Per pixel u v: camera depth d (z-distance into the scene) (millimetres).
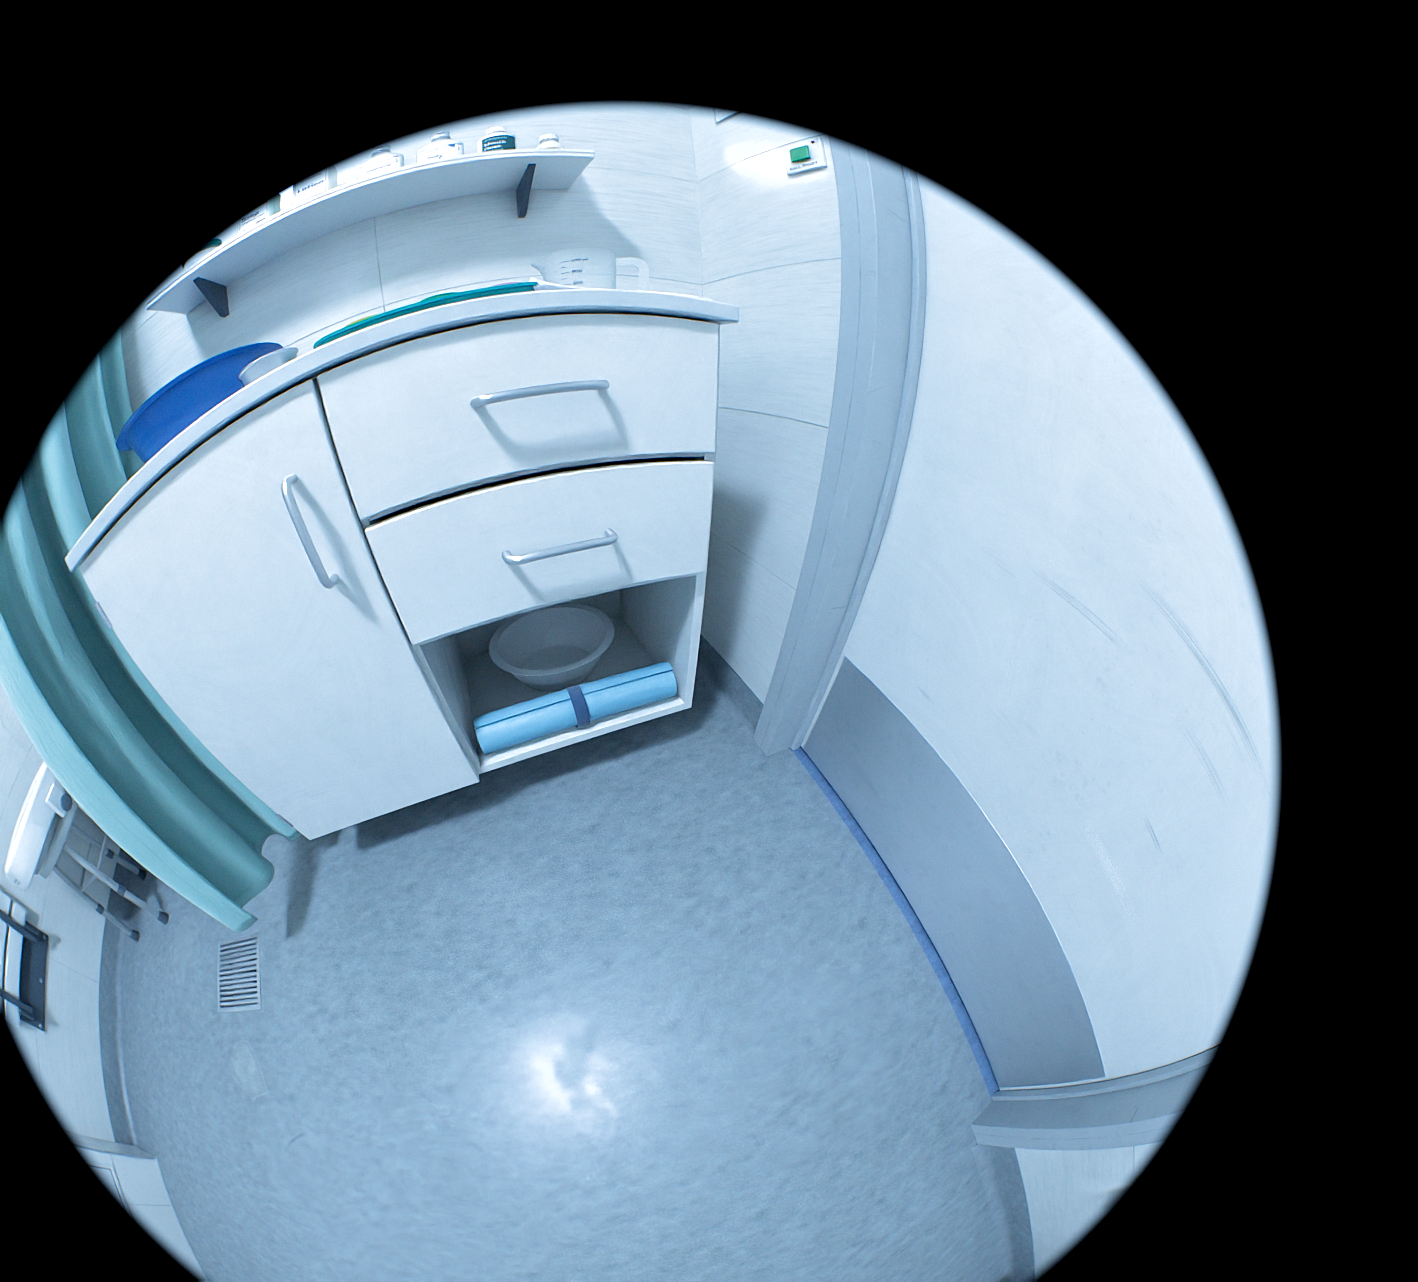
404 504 321
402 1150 396
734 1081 490
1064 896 283
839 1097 440
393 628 410
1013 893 380
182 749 422
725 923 665
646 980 612
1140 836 159
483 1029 560
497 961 638
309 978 587
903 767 590
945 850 523
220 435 141
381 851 778
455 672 701
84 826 454
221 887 469
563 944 657
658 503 409
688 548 473
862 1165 342
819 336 271
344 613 365
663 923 673
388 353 176
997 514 261
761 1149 405
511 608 457
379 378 193
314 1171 315
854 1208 284
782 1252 253
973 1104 344
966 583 357
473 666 870
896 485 384
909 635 493
